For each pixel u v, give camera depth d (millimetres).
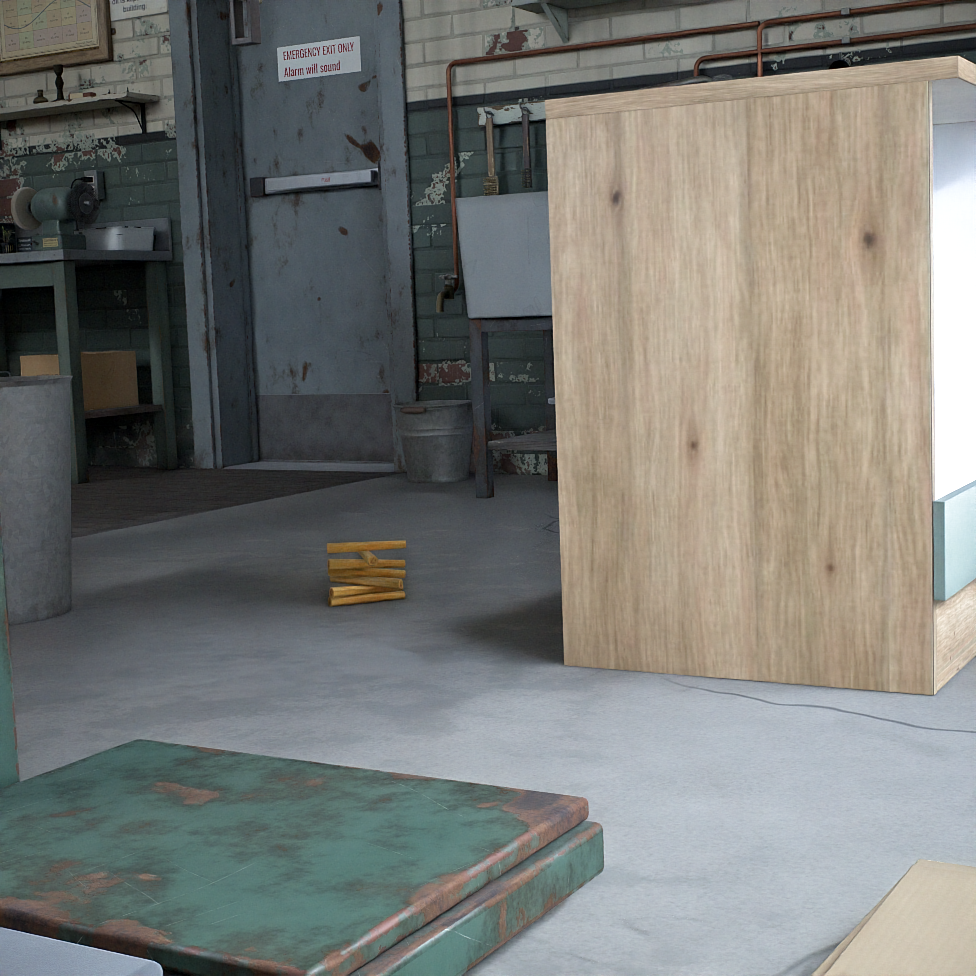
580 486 2433
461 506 4526
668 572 2380
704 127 2274
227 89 5912
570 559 2456
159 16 5843
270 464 5974
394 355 5483
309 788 1550
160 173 5924
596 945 1398
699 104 2274
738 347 2287
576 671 2442
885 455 2204
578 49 5038
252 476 5604
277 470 5785
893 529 2210
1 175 6323
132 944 1195
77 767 1655
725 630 2347
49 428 3015
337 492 5001
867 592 2238
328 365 5893
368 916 1216
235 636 2811
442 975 1250
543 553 3613
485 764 1964
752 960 1353
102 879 1319
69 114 6110
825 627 2273
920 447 2179
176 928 1207
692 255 2305
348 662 2567
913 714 2118
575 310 2404
